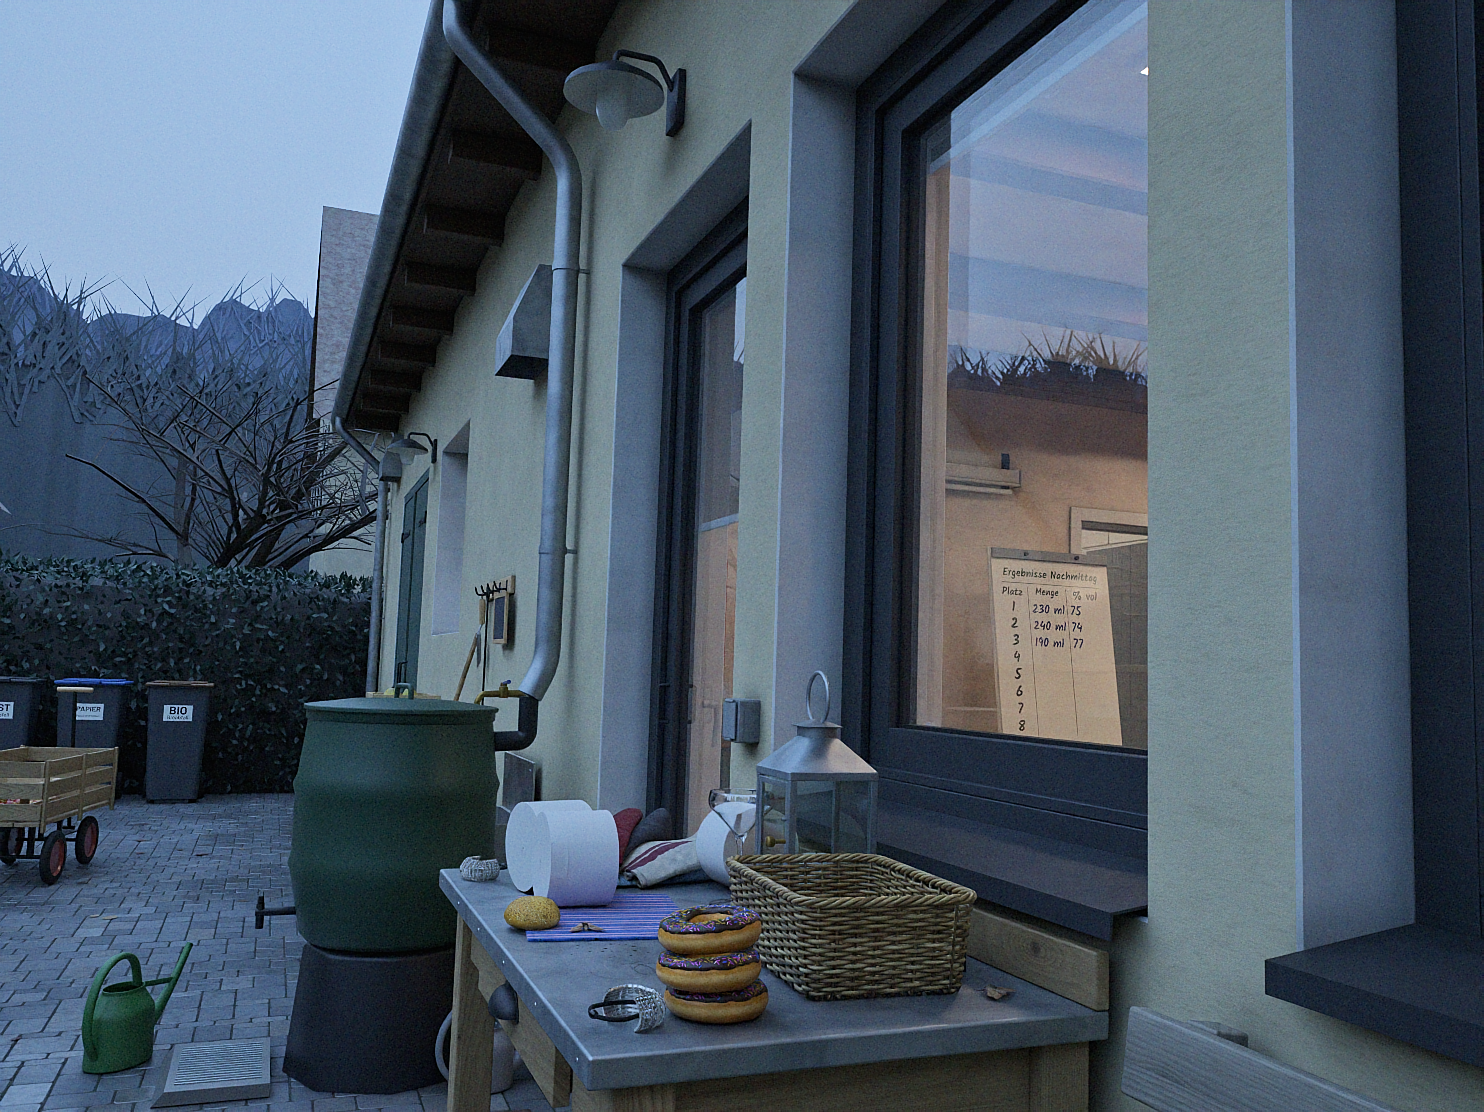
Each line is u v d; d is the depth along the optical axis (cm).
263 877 615.3
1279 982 100.9
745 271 296.1
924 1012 121.0
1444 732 107.8
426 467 779.6
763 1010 116.8
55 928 486.8
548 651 360.0
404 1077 315.7
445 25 365.6
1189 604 119.8
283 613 1019.4
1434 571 109.8
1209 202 120.9
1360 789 108.4
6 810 560.4
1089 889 131.5
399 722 320.8
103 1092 307.6
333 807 317.9
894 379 215.0
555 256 373.4
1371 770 109.1
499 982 158.1
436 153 473.0
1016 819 168.0
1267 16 115.2
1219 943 113.1
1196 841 116.7
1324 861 106.1
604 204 364.9
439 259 603.0
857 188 230.0
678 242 321.4
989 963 141.5
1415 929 107.4
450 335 702.3
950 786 184.7
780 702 217.8
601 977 130.5
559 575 363.4
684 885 188.2
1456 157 110.5
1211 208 120.6
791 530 221.3
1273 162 113.2
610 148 362.4
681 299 337.5
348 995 317.3
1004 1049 119.0
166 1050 341.7
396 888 315.8
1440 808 107.7
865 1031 113.8
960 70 200.3
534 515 434.5
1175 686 120.8
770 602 221.4
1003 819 170.9
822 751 160.2
